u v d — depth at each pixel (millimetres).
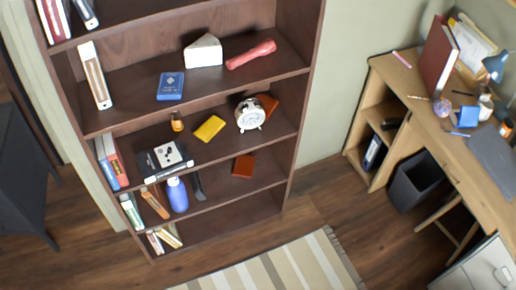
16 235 1688
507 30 1263
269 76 1042
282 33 1171
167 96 965
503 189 1074
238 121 1241
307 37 1028
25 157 1473
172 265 1676
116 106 958
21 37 824
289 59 1095
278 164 1599
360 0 1289
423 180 1924
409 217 1852
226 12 1085
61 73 778
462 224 1799
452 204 1529
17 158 1380
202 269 1670
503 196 1081
